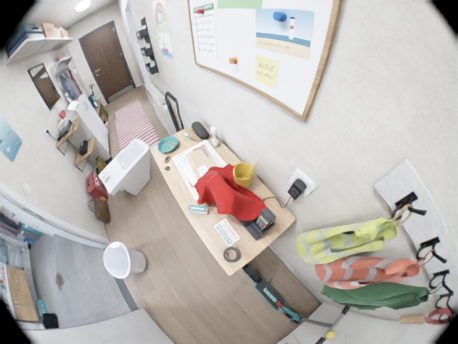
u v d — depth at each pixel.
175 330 0.803
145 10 0.558
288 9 0.156
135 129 2.158
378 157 0.204
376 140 0.194
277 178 0.580
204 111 0.806
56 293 0.589
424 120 0.088
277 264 1.172
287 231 0.768
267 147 0.524
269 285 1.011
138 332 0.557
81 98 1.235
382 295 0.183
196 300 0.998
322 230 0.397
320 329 0.566
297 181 0.440
